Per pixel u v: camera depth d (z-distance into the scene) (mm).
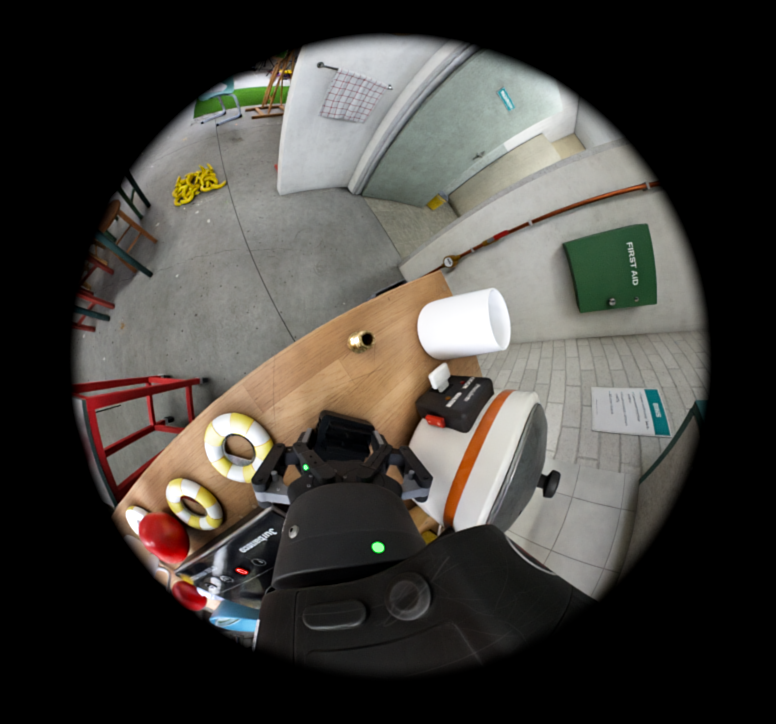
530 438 123
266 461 90
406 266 1295
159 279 341
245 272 729
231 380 701
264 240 772
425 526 281
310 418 176
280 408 158
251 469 120
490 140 510
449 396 198
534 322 767
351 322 208
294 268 909
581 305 422
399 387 246
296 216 874
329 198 1000
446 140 585
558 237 413
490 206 568
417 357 266
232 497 106
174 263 400
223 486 103
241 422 122
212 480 96
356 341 165
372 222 1231
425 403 212
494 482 106
